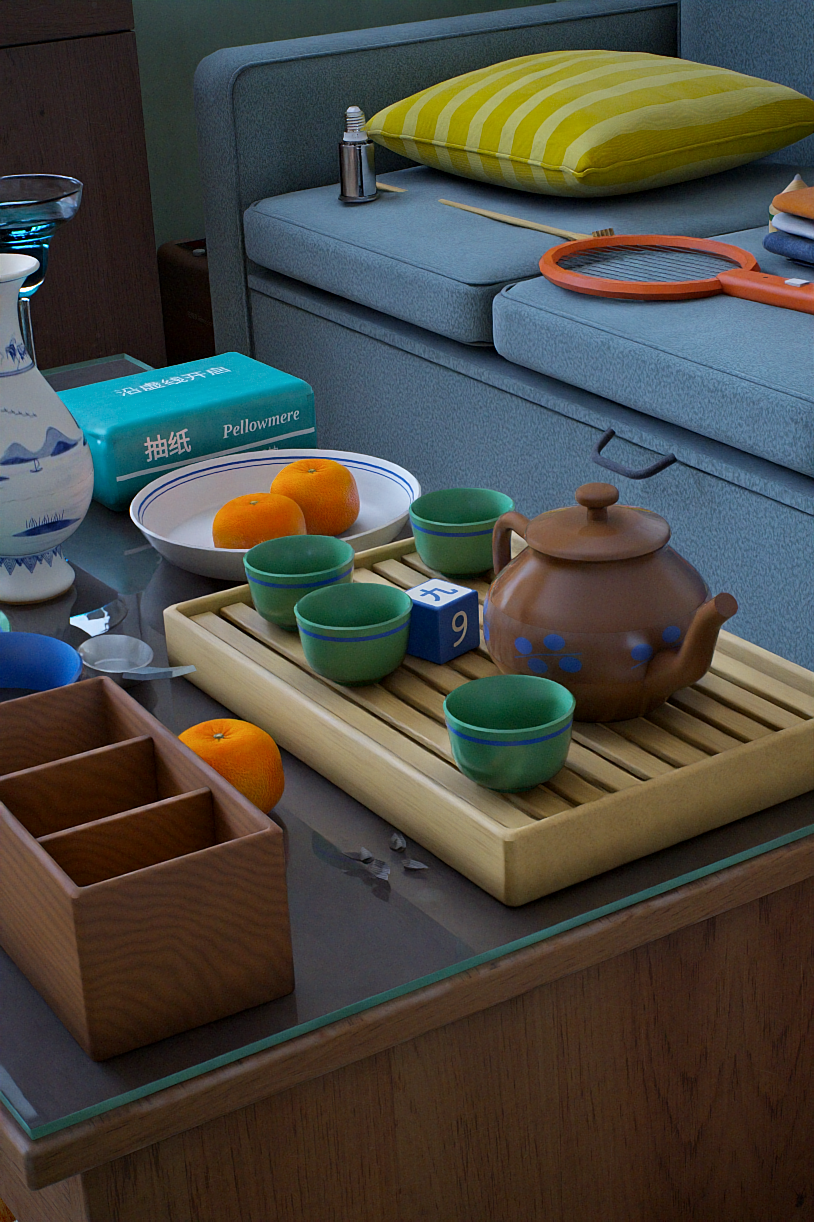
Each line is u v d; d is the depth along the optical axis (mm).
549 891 1036
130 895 907
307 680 1200
